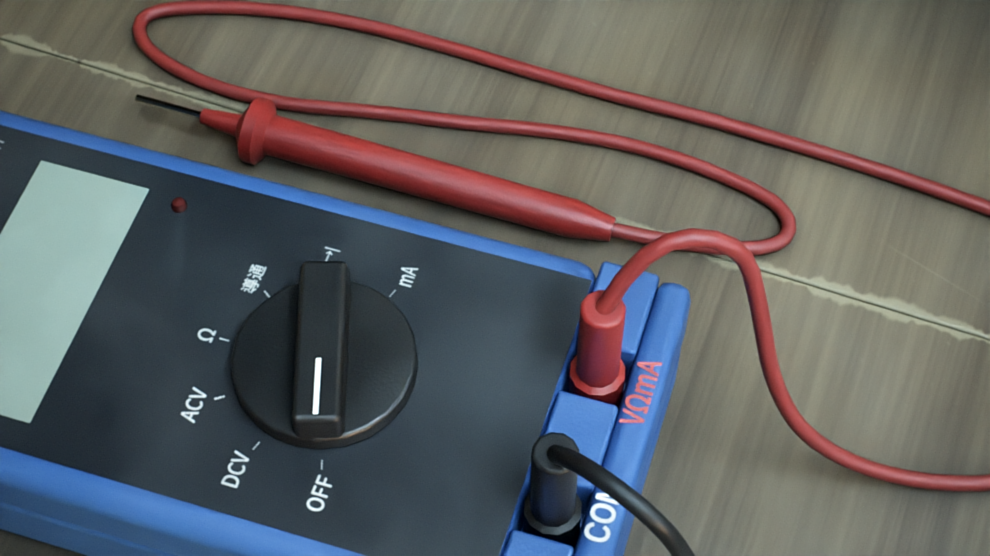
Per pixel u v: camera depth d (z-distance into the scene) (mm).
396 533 327
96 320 352
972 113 426
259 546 327
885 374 388
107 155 373
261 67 436
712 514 371
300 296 340
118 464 335
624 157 420
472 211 409
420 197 415
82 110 430
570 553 325
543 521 325
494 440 336
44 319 352
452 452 335
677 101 429
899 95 429
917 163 418
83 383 344
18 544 369
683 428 382
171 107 418
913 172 417
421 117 423
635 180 417
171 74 435
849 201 413
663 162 419
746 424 382
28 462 336
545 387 342
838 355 391
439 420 339
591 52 437
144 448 337
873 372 389
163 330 350
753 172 418
